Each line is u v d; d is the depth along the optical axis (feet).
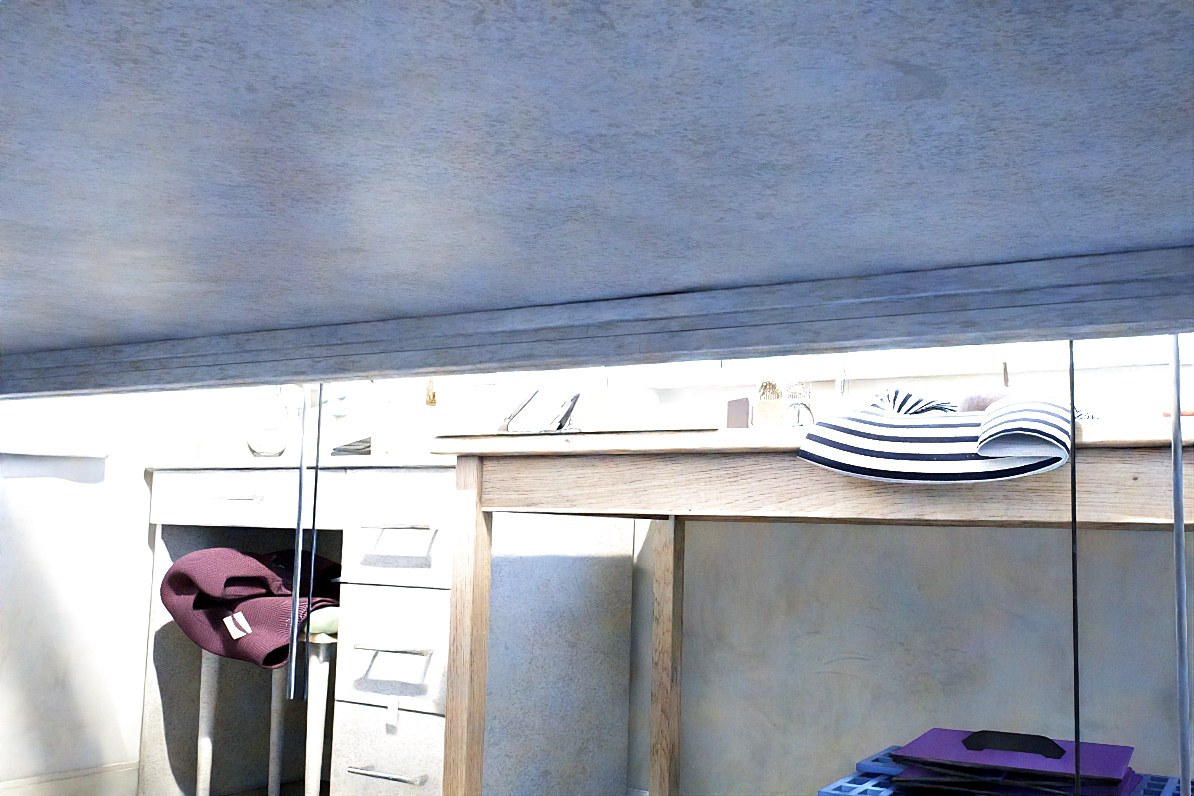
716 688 7.817
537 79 1.721
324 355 3.922
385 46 1.619
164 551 8.579
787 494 5.209
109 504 8.435
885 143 1.954
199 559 7.975
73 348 4.590
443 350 3.608
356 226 2.595
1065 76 1.654
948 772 5.091
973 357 6.990
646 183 2.215
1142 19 1.469
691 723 7.888
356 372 3.791
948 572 7.077
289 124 1.946
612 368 8.540
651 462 5.603
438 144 2.025
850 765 7.272
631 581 8.162
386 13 1.515
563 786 7.424
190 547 8.763
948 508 4.819
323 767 9.574
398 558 7.220
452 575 6.129
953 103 1.767
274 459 7.859
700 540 8.001
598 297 3.299
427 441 7.325
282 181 2.271
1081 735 6.581
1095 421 4.420
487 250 2.783
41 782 7.909
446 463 7.050
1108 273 2.628
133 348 4.393
